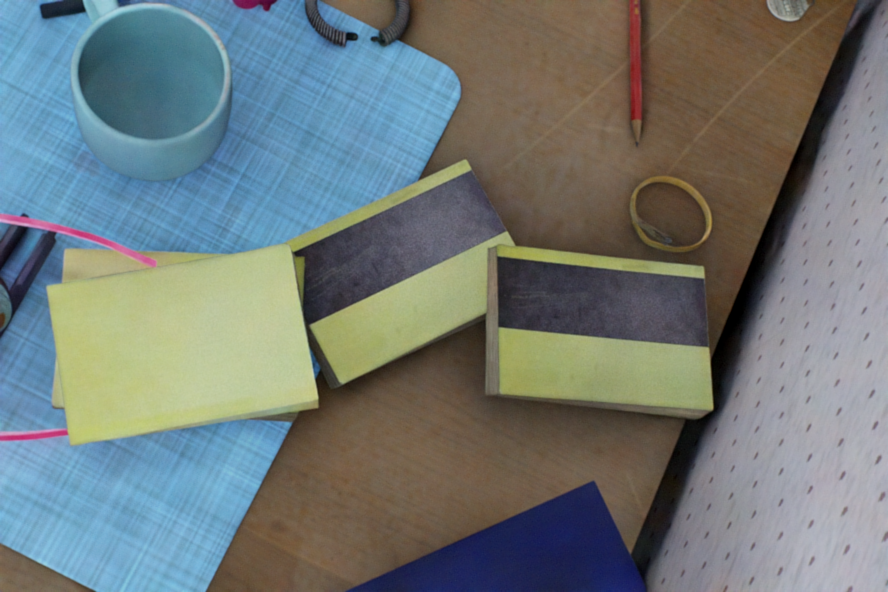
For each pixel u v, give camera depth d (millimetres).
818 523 729
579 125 1089
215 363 939
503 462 998
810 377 862
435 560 737
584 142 1085
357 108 1061
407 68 1078
